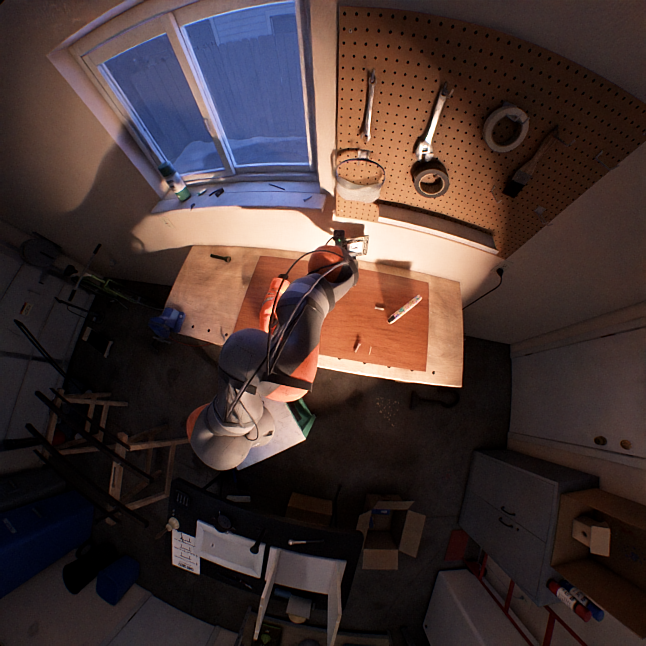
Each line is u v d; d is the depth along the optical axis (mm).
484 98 261
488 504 1049
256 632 376
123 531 1163
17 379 1121
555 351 1192
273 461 1533
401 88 300
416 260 995
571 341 1041
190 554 689
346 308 1011
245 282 1072
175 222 959
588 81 147
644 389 512
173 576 1052
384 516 1342
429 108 326
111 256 1482
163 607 878
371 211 734
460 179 489
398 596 1033
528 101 227
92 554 890
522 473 892
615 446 581
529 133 283
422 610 956
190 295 1058
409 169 517
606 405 696
